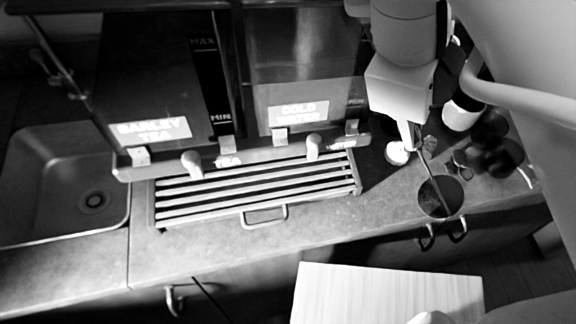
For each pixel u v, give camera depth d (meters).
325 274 0.763
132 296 0.715
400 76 0.362
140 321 0.875
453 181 0.718
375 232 0.813
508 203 1.004
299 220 0.768
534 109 0.121
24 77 0.807
